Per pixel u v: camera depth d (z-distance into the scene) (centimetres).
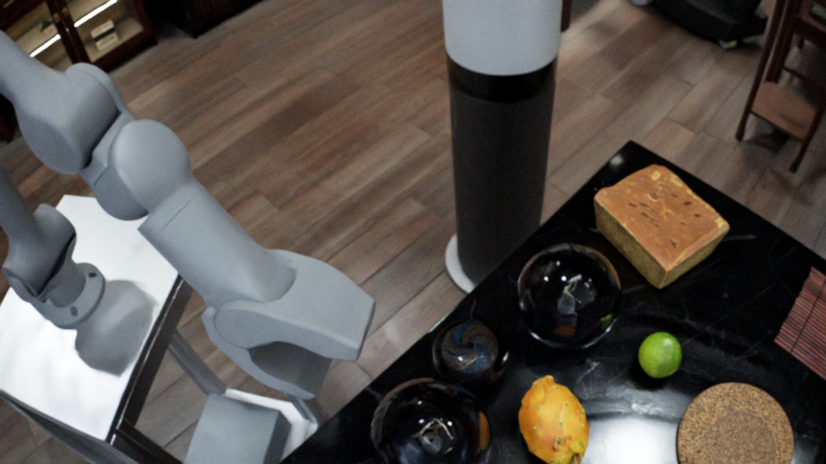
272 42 269.4
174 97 248.4
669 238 65.6
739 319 63.3
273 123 227.3
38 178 223.6
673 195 70.2
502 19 98.5
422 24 266.7
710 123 208.2
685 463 52.5
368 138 215.9
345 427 59.7
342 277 48.7
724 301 65.1
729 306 64.6
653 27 254.6
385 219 189.3
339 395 150.8
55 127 35.0
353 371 155.2
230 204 200.0
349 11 281.7
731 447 52.7
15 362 62.9
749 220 72.7
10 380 61.0
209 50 272.2
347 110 228.0
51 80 36.2
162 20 304.4
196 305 173.0
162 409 150.3
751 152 196.6
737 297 65.2
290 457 57.7
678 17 249.8
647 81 227.0
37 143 36.5
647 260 65.9
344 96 234.4
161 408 150.5
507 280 70.1
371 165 206.3
